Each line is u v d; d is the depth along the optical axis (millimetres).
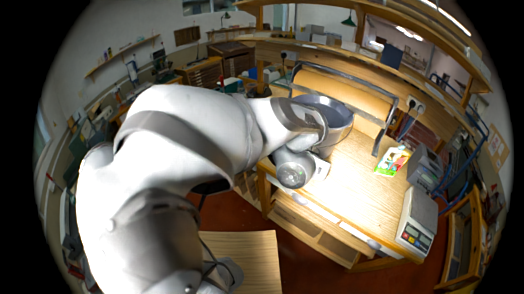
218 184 182
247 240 660
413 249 373
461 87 1380
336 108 726
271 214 1318
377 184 647
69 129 660
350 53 550
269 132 192
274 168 709
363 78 762
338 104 712
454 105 373
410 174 619
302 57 935
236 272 488
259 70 1265
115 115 1258
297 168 337
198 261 80
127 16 704
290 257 1172
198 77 2213
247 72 1604
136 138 78
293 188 360
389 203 571
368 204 578
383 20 3081
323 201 598
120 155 82
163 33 1521
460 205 870
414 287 688
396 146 848
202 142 106
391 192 611
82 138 581
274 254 618
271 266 578
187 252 72
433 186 504
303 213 1025
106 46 744
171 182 98
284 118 200
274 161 384
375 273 967
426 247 343
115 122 1614
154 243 54
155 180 84
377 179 667
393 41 4561
